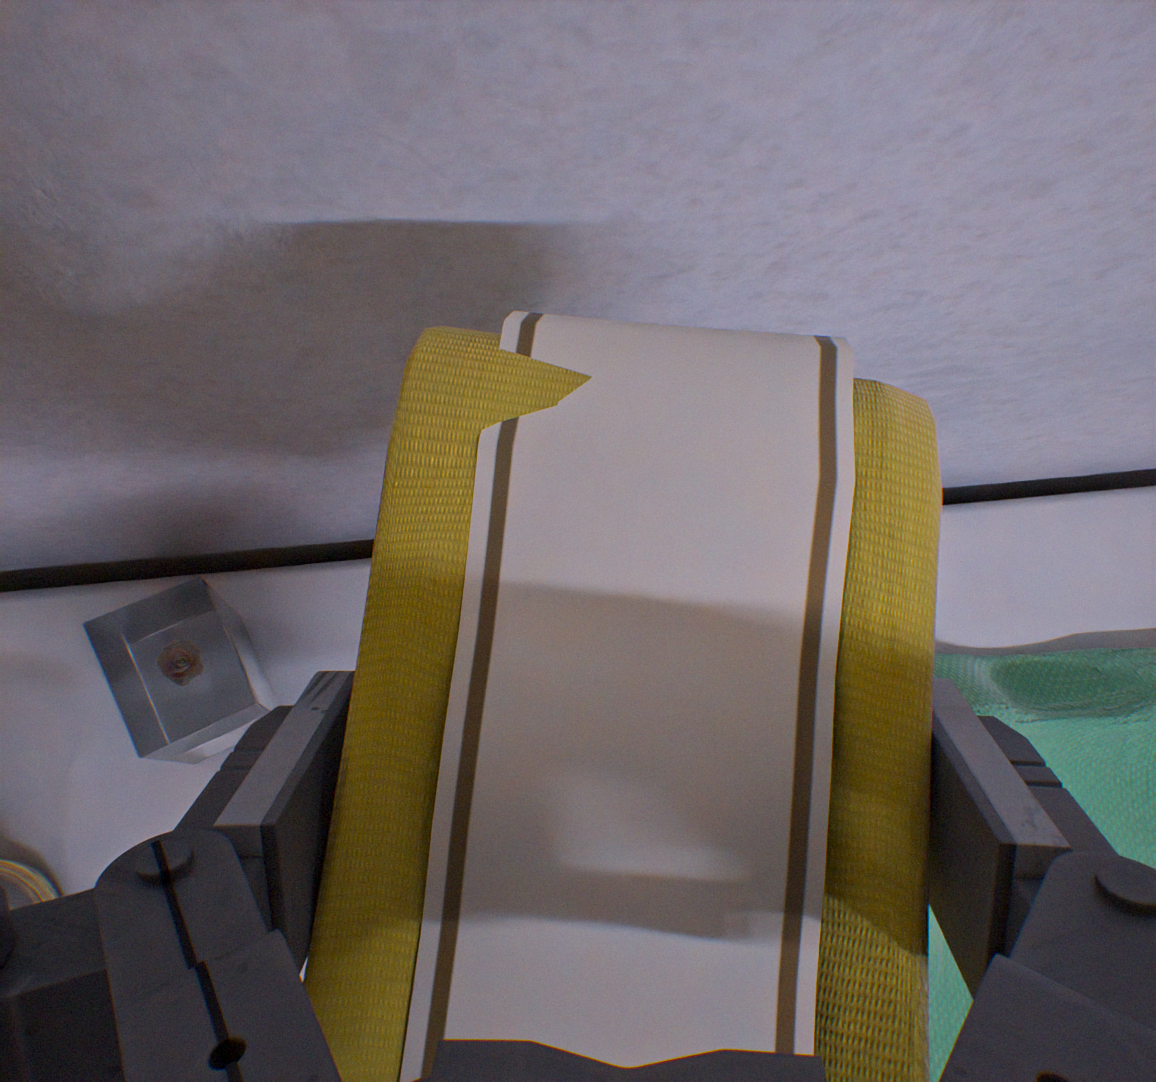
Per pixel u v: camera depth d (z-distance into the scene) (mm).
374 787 118
